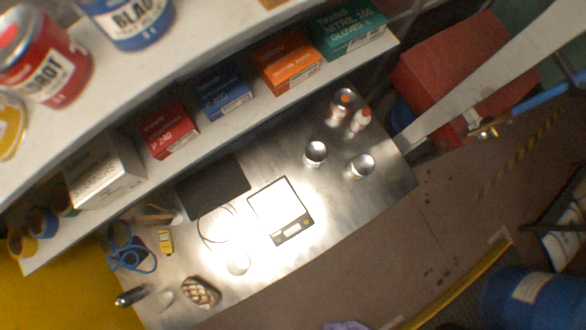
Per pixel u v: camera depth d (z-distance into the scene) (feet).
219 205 3.994
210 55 1.199
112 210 2.177
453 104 2.641
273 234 3.797
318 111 4.278
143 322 3.637
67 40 0.936
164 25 1.107
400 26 4.221
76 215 2.146
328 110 4.281
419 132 3.560
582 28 1.070
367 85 6.545
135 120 2.336
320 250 3.877
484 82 2.089
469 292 5.908
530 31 1.421
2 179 1.040
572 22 1.110
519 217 6.769
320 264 6.633
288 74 2.156
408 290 6.460
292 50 2.201
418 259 6.617
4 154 1.006
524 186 6.951
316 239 3.908
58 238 2.118
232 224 3.953
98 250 3.978
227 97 2.191
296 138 4.195
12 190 1.029
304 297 6.471
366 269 6.594
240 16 1.186
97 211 2.174
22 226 2.132
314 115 4.265
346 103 3.871
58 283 2.760
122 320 3.496
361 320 6.329
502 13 4.519
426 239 6.716
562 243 5.568
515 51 1.627
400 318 6.310
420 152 7.130
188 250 3.875
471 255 6.597
